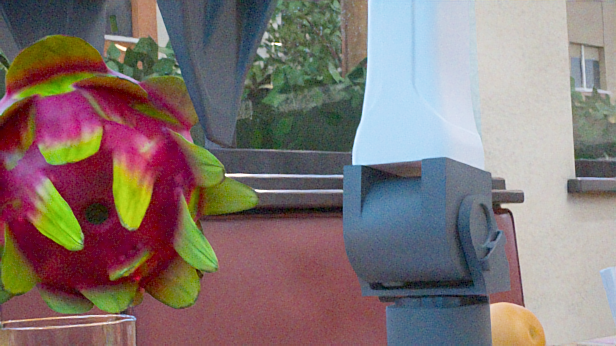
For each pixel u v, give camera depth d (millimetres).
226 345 1472
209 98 399
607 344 1080
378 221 613
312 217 1624
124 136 389
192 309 1444
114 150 383
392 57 624
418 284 674
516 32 2106
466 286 620
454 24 636
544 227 2135
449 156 602
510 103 2080
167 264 415
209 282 1467
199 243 367
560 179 2182
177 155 405
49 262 392
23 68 408
